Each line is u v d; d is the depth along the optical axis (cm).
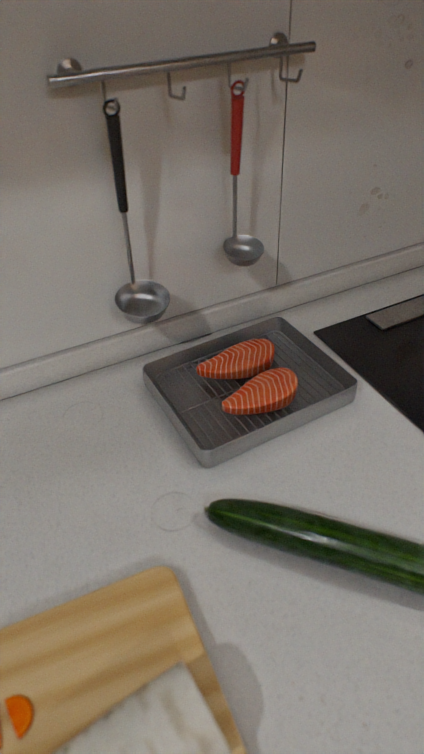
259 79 65.3
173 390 71.9
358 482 61.2
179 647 45.5
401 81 74.7
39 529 57.8
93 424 69.9
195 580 52.6
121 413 71.3
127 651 45.4
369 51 69.8
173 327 80.3
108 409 72.0
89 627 47.0
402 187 86.6
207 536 56.4
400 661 46.3
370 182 82.9
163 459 64.8
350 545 50.0
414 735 42.0
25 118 56.2
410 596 50.7
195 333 83.0
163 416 70.6
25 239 63.6
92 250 68.4
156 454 65.5
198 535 56.5
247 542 55.7
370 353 78.6
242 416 69.9
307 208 80.2
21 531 57.6
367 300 90.6
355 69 70.4
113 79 57.8
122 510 59.3
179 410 71.1
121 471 63.6
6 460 65.5
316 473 62.4
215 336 84.1
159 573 50.8
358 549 49.7
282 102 68.4
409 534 55.8
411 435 66.5
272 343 75.8
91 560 54.7
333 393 72.7
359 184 82.1
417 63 74.2
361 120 75.5
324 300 91.1
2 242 62.6
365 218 86.9
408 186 87.1
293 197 77.9
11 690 43.3
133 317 65.9
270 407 67.1
